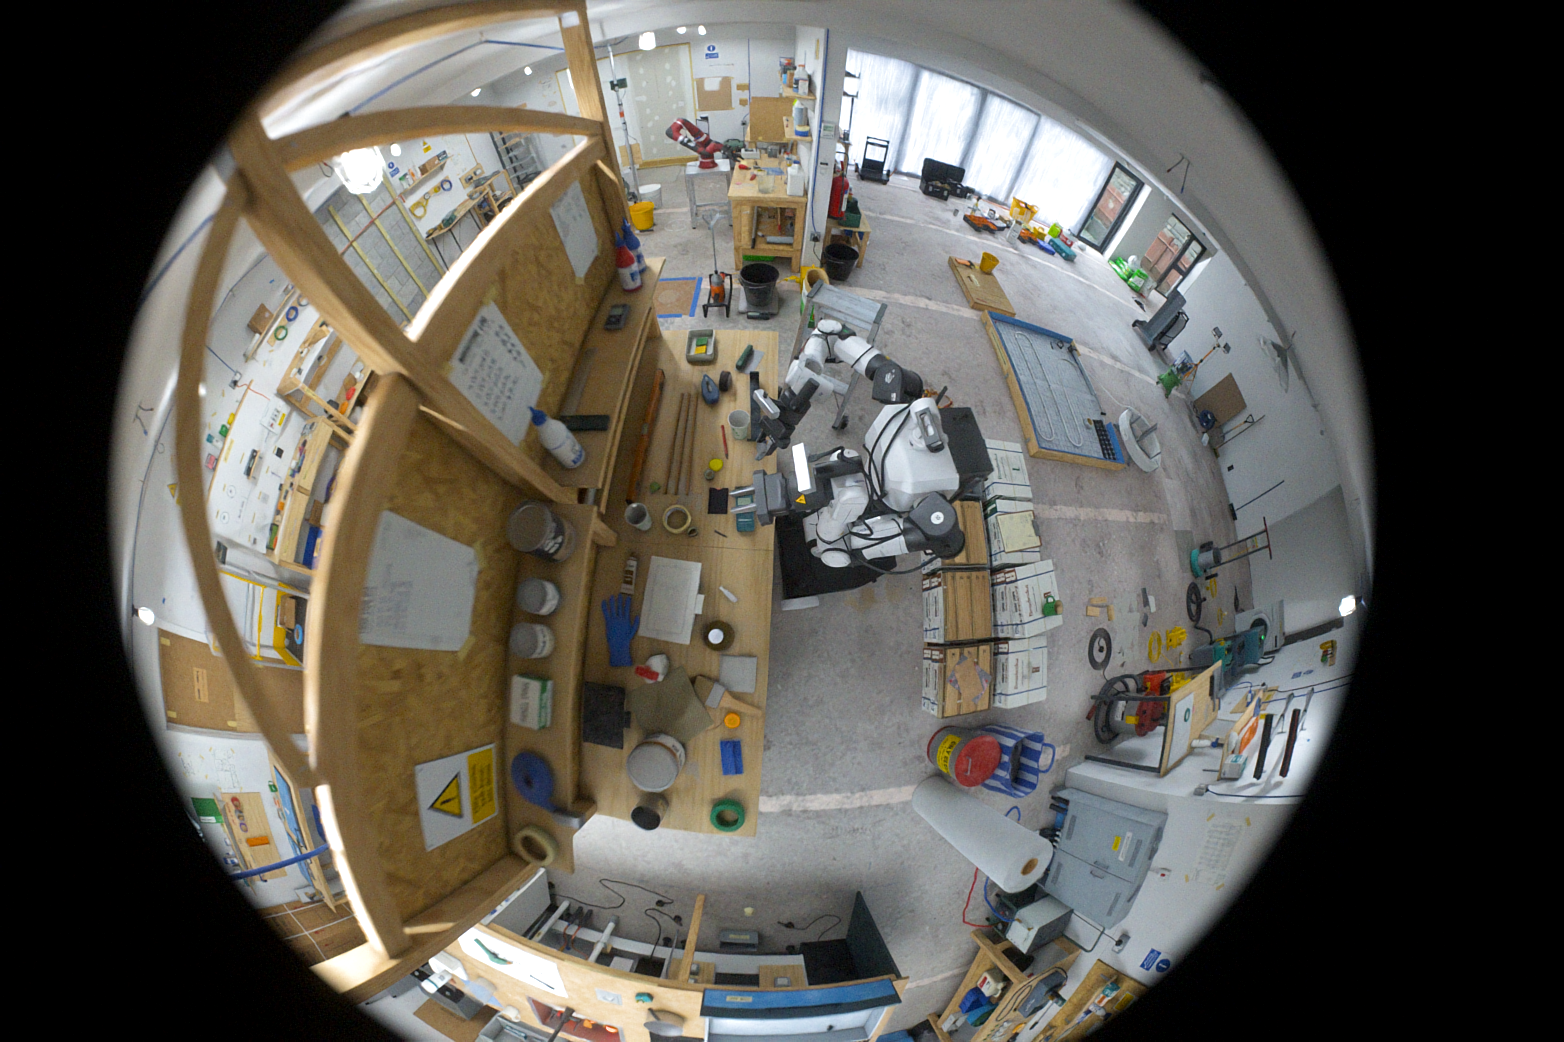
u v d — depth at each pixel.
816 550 1.486
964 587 1.665
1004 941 0.738
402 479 0.426
